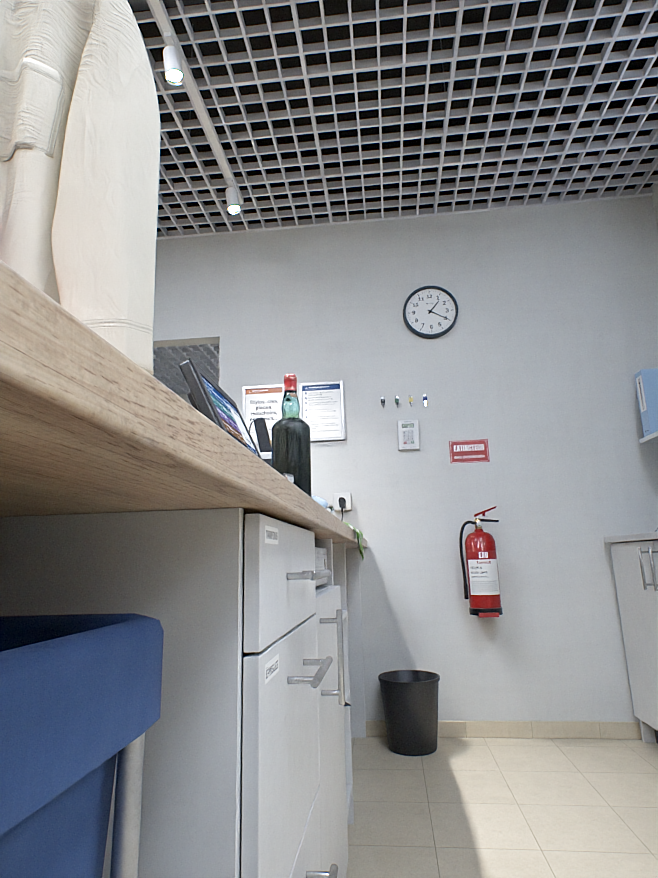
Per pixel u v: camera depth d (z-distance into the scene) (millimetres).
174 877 532
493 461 2838
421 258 3124
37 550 616
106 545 609
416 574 2758
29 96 752
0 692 276
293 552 806
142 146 774
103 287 701
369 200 3238
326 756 1055
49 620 514
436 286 3035
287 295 3162
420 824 1751
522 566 2714
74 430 244
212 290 3220
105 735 372
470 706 2605
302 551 889
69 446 276
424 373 2977
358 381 3007
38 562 613
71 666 337
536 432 2847
